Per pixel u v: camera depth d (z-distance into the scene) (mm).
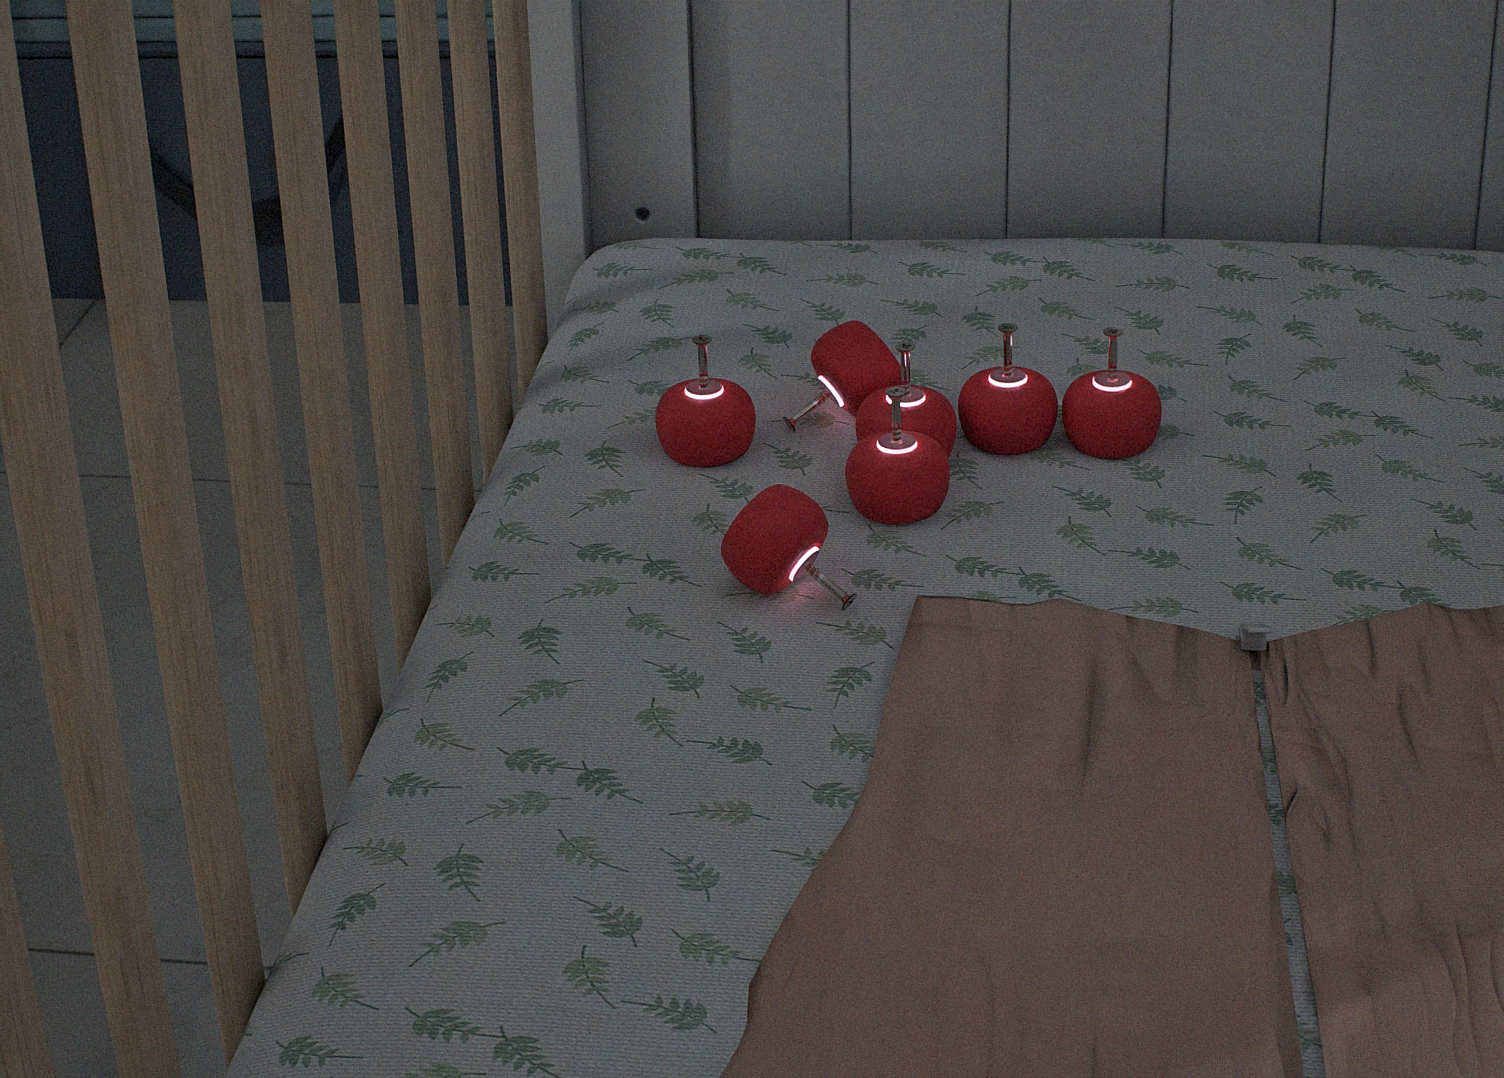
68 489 679
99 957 738
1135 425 1094
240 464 842
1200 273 1254
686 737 938
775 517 996
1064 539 1051
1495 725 925
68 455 678
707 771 920
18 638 1972
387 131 972
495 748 936
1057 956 824
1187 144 1292
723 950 836
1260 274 1253
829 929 838
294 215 887
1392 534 1048
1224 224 1310
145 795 1795
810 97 1304
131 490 2166
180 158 2411
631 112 1310
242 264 813
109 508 2141
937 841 877
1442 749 914
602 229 1341
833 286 1257
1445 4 1244
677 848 882
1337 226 1303
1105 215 1315
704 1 1287
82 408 2295
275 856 1734
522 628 1004
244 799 1790
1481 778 898
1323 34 1258
